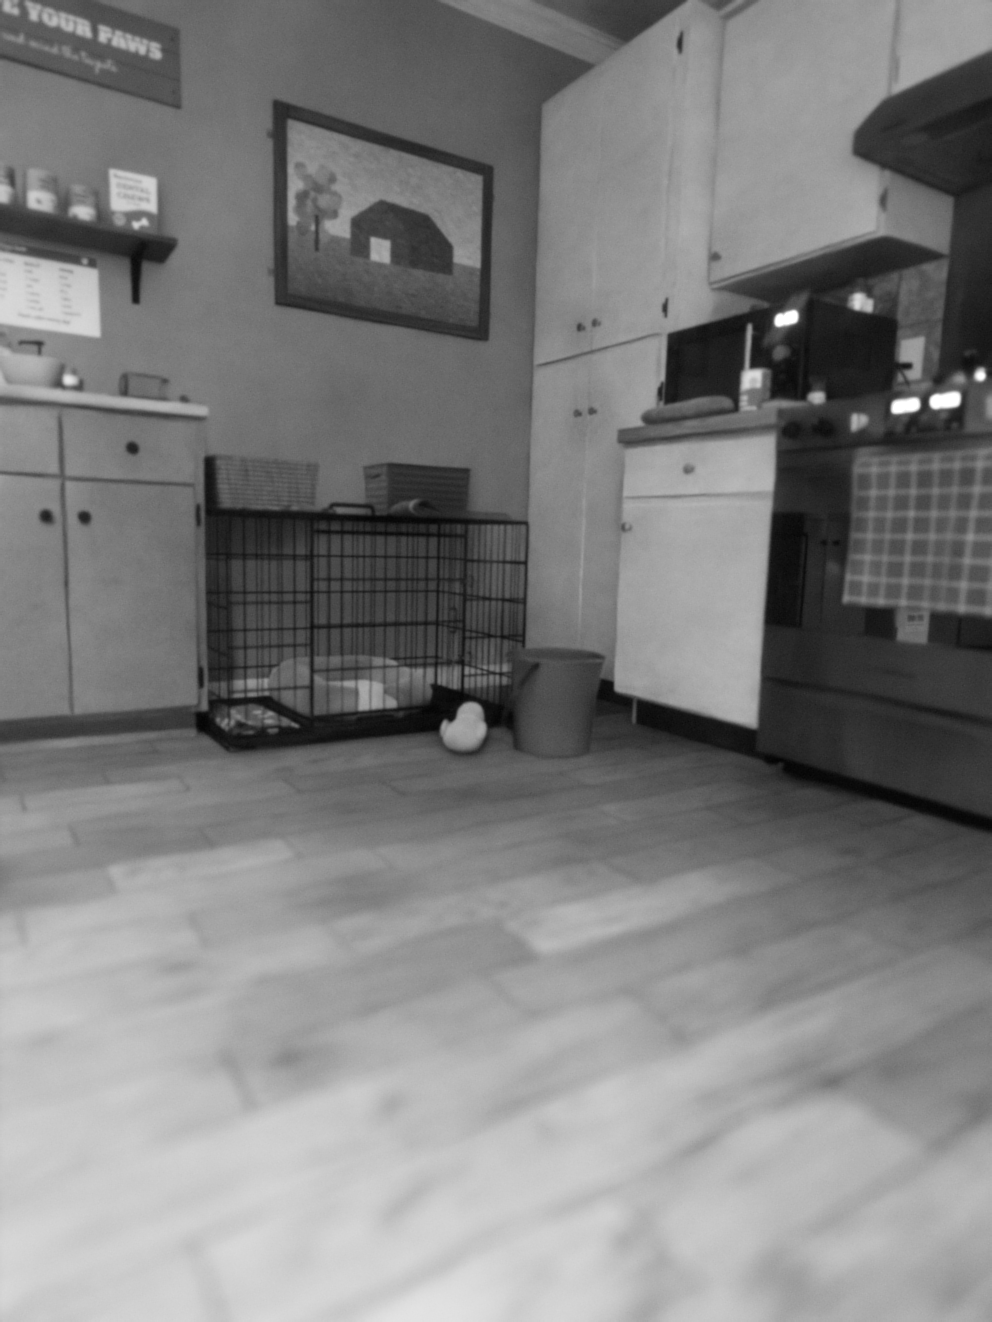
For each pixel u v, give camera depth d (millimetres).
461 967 1168
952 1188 794
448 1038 1002
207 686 2381
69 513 2127
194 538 2292
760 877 1516
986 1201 780
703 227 2676
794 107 2405
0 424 2026
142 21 2460
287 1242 711
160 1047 971
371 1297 663
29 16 2319
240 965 1157
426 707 2542
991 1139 862
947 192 2326
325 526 2956
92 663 2198
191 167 2590
